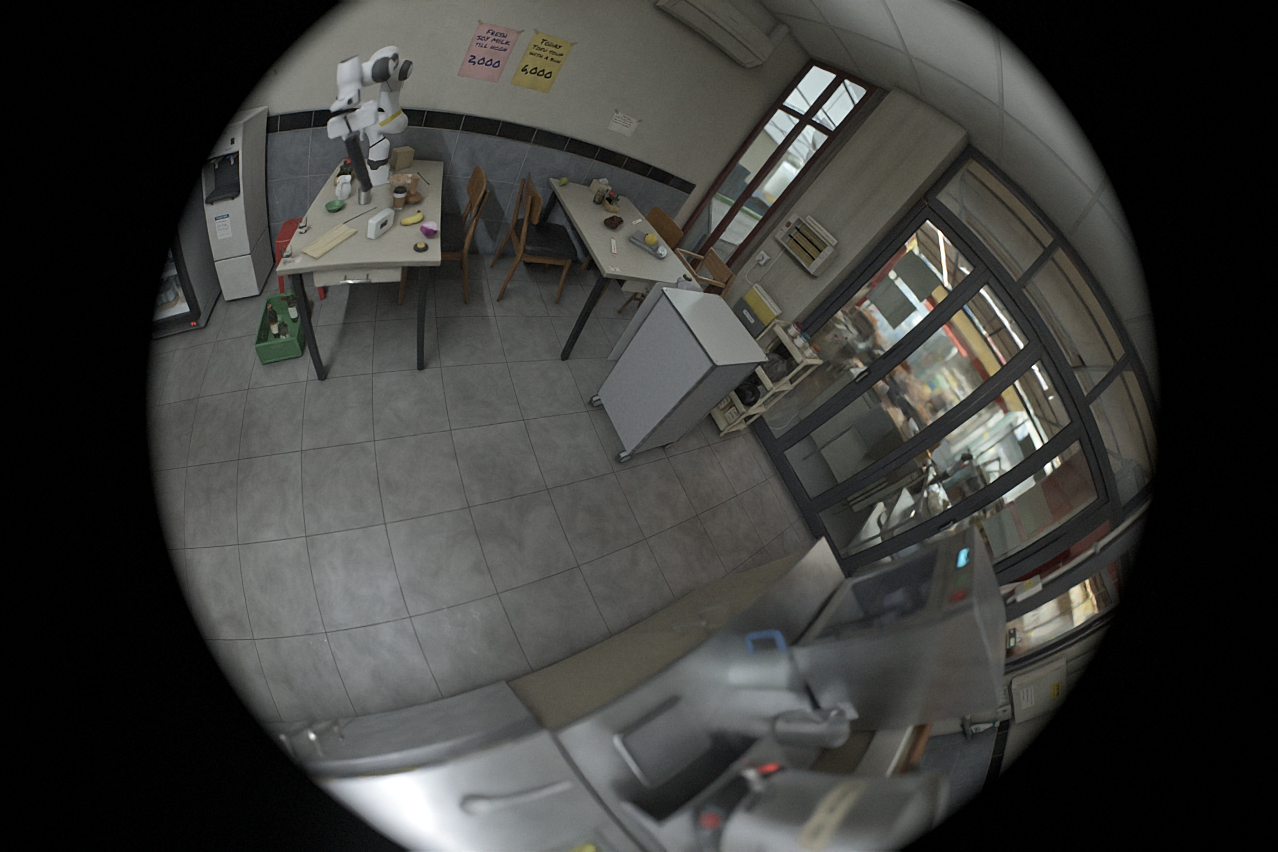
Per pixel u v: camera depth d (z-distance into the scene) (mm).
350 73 367
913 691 429
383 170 1066
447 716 507
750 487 2314
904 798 120
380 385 1358
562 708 550
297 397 1035
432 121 1240
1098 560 267
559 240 2080
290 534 755
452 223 1642
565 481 1652
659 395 1589
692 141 2195
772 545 2092
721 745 485
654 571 1595
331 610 721
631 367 1715
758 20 1271
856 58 1168
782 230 2001
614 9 1053
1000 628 411
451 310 1859
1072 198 467
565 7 952
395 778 181
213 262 643
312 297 1298
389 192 1113
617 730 441
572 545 1473
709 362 1344
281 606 573
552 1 887
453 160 1542
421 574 1038
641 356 1646
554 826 240
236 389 789
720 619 836
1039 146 466
